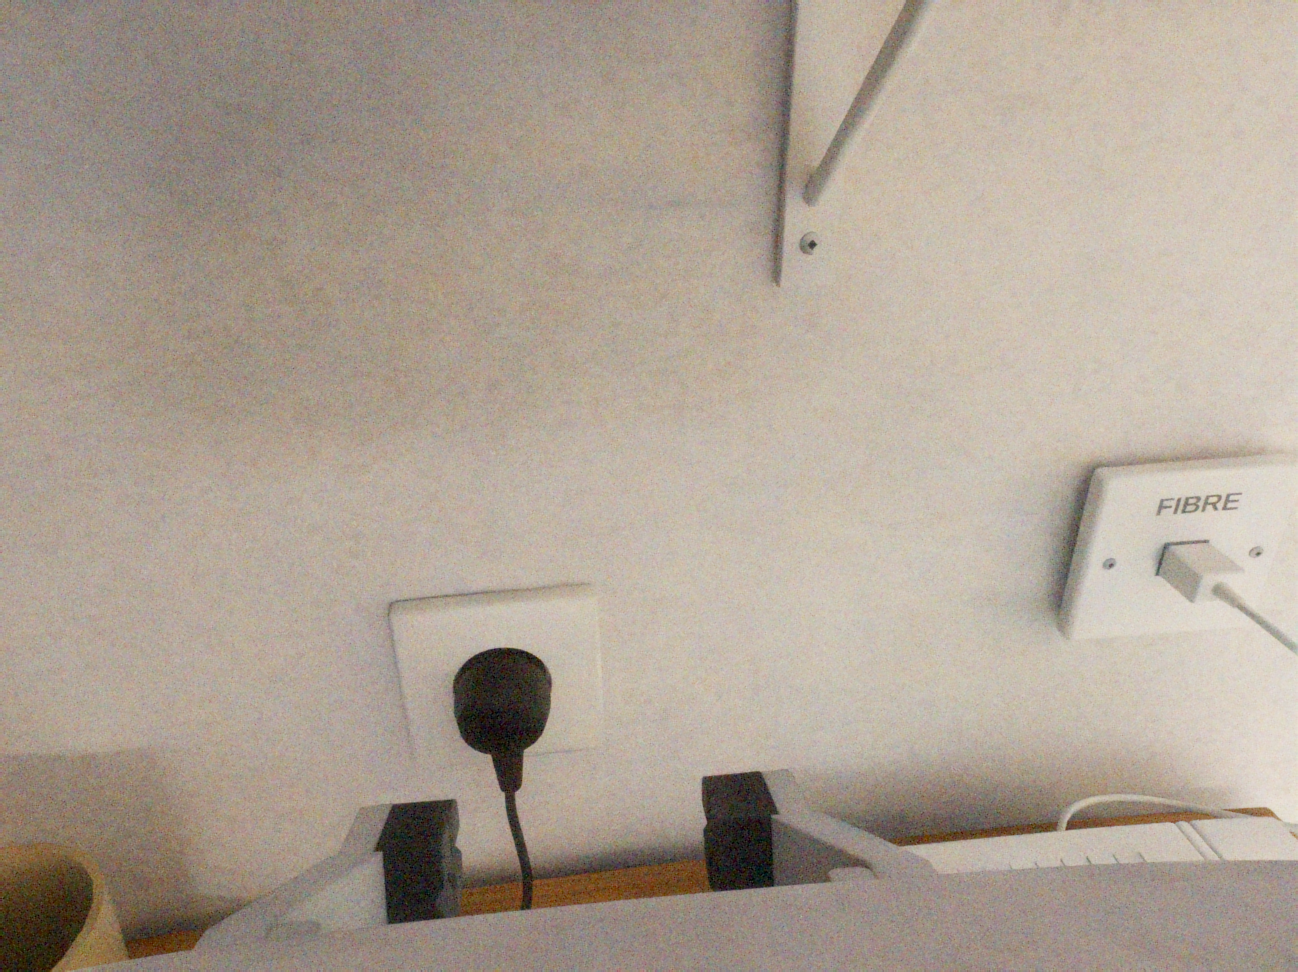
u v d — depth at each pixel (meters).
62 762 0.389
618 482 0.361
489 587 0.376
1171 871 0.107
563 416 0.345
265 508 0.348
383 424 0.338
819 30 0.290
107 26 0.274
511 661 0.372
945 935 0.096
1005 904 0.101
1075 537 0.402
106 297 0.307
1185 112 0.323
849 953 0.094
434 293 0.318
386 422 0.338
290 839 0.425
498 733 0.366
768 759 0.441
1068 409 0.372
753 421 0.356
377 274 0.313
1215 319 0.361
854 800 0.461
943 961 0.093
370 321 0.320
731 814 0.140
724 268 0.327
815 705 0.429
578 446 0.352
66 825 0.405
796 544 0.386
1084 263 0.343
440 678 0.381
